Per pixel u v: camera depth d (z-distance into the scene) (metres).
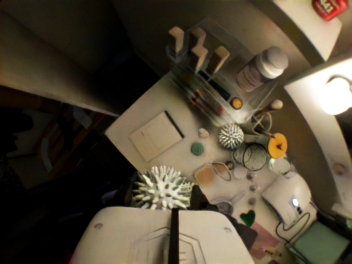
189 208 0.414
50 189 1.007
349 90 0.104
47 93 0.267
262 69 0.176
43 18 0.361
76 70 0.645
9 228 0.528
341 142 0.164
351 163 0.158
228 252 0.054
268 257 0.428
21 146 0.770
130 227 0.065
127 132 0.414
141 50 0.982
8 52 0.170
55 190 1.109
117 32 0.823
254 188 0.414
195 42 0.204
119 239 0.055
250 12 0.188
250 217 0.420
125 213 0.076
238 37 0.263
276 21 0.089
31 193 0.737
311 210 0.439
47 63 0.354
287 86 0.212
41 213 0.940
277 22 0.089
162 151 0.410
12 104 0.213
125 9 0.547
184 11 0.313
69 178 1.121
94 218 0.067
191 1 0.263
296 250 0.441
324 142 0.207
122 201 0.112
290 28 0.083
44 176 0.887
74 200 1.118
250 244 0.076
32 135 0.830
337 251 0.258
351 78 0.096
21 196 0.511
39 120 0.812
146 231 0.064
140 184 0.149
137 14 0.515
